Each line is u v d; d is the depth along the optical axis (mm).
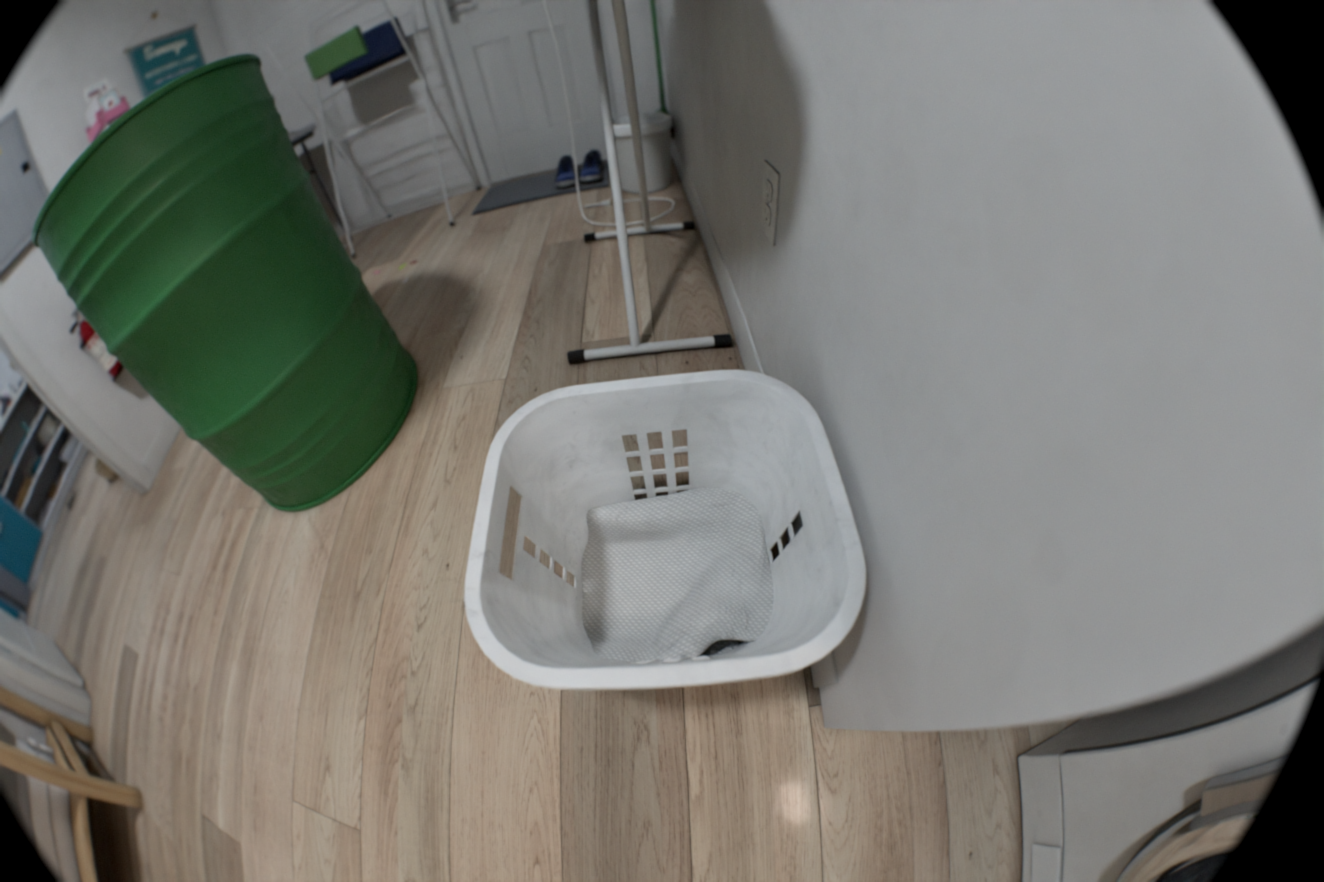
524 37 1347
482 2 1166
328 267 659
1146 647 68
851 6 187
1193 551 54
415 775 474
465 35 1289
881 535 339
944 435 236
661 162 1460
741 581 555
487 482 450
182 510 874
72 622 591
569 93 1612
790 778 436
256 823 368
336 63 1003
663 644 517
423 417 929
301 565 720
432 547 721
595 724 518
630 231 1307
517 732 517
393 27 1075
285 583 696
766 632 485
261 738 485
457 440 870
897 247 256
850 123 266
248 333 519
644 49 1436
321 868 342
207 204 362
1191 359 55
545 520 557
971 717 182
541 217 1540
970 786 355
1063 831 190
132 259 288
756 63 429
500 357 1017
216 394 519
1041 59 73
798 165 404
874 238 286
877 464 342
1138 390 84
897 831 349
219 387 516
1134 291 77
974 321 189
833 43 237
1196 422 55
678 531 634
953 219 185
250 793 407
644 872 377
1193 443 57
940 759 397
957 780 368
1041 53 71
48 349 443
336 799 434
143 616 640
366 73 1324
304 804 417
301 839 371
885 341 303
